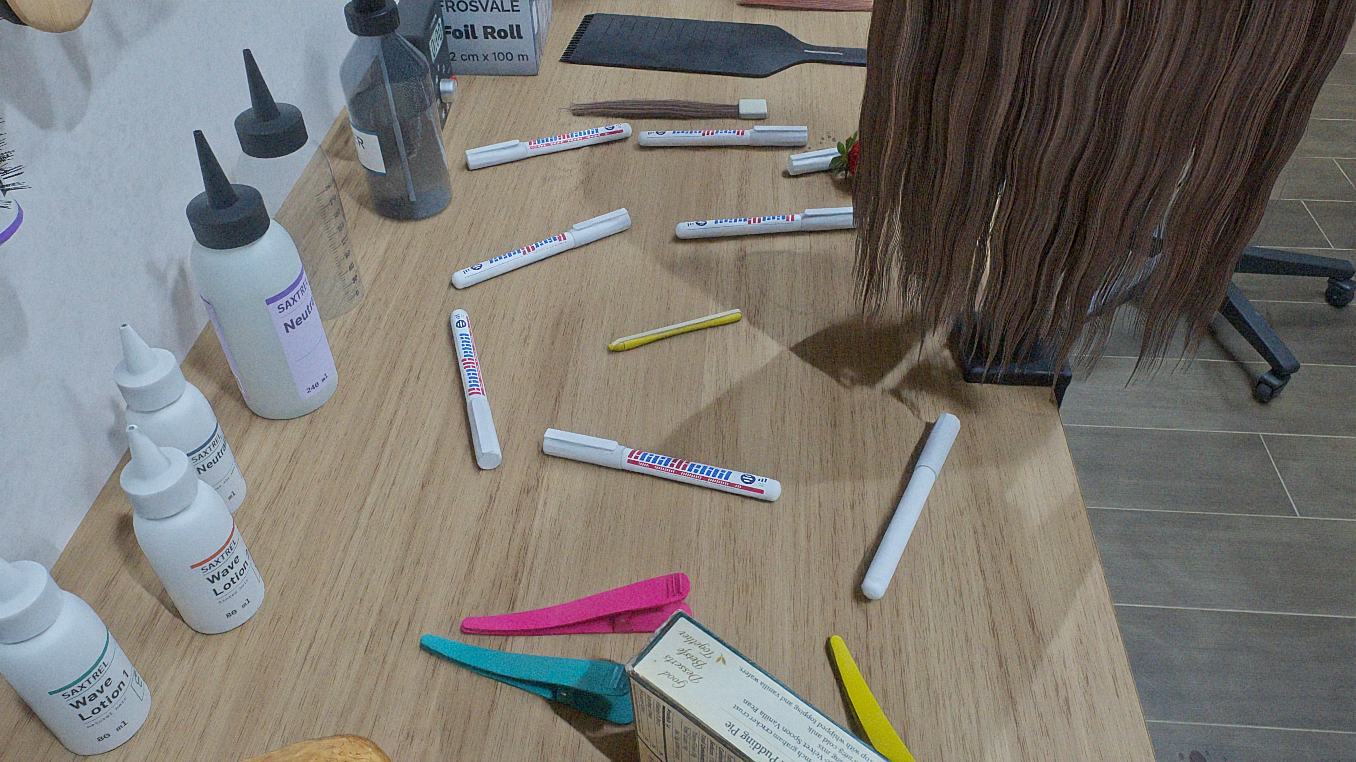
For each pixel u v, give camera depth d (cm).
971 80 45.6
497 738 46.8
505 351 66.2
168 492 44.9
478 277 70.7
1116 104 43.9
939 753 46.1
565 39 99.3
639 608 49.3
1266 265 204.2
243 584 50.1
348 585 53.0
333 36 87.2
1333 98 272.3
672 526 55.7
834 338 66.9
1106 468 177.7
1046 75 44.0
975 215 52.1
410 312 69.2
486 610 51.9
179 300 65.1
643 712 40.7
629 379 64.2
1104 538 166.6
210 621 50.0
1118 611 156.5
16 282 50.5
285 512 56.6
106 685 44.4
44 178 52.2
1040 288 51.0
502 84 92.7
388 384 64.0
